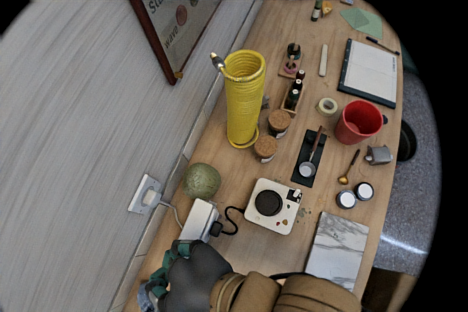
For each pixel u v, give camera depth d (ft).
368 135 1.581
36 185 0.743
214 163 2.090
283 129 1.839
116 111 1.008
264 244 1.808
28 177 0.702
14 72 0.536
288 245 1.769
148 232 1.820
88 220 1.090
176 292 0.746
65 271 1.036
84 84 0.787
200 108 1.992
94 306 1.423
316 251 1.667
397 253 3.906
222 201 1.975
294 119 2.061
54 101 0.698
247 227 1.872
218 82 2.117
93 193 1.059
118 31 0.831
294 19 2.410
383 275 1.959
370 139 1.868
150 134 1.359
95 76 0.820
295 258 1.730
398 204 4.163
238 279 0.703
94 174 1.020
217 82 2.090
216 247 1.874
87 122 0.871
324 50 2.192
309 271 1.637
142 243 1.783
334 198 1.798
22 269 0.778
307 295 0.506
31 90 0.608
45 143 0.723
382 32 2.152
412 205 4.083
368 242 1.646
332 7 2.307
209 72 1.882
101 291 1.452
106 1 0.716
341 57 2.154
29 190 0.721
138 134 1.241
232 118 1.680
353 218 1.722
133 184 1.382
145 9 0.864
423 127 4.443
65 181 0.868
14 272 0.742
